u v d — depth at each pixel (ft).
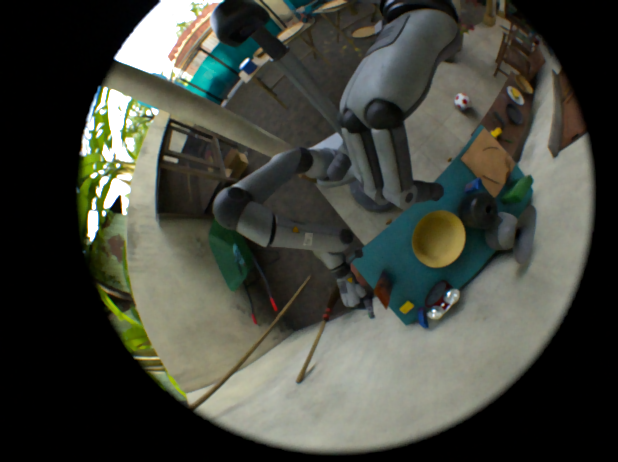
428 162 4.294
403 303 1.683
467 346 0.593
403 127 0.231
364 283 3.662
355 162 0.408
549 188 0.711
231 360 2.380
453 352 0.656
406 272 1.747
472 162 1.552
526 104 1.696
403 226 1.850
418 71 0.178
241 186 1.030
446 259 1.457
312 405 0.667
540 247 0.562
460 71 3.873
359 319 3.083
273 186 1.345
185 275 3.521
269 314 5.222
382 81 0.200
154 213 3.589
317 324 4.668
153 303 1.644
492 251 1.305
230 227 0.923
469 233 1.495
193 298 3.188
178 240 4.134
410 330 1.511
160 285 2.331
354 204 5.045
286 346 3.610
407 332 1.512
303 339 3.678
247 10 0.291
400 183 0.281
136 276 1.570
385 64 0.195
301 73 1.013
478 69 3.482
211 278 4.427
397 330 1.721
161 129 5.737
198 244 4.930
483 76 3.408
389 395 0.555
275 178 1.379
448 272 1.530
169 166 3.174
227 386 1.103
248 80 4.583
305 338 3.695
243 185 1.048
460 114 3.924
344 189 5.236
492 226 1.143
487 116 2.418
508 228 0.928
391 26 0.194
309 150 2.039
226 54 7.176
